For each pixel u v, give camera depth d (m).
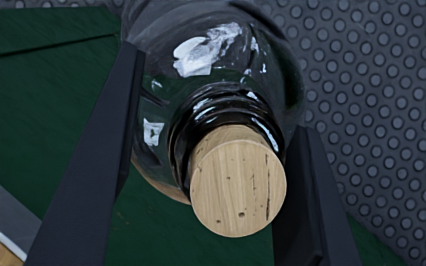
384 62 1.185
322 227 0.117
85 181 0.097
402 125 1.198
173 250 0.590
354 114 1.205
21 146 0.548
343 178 1.223
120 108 0.113
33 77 0.694
